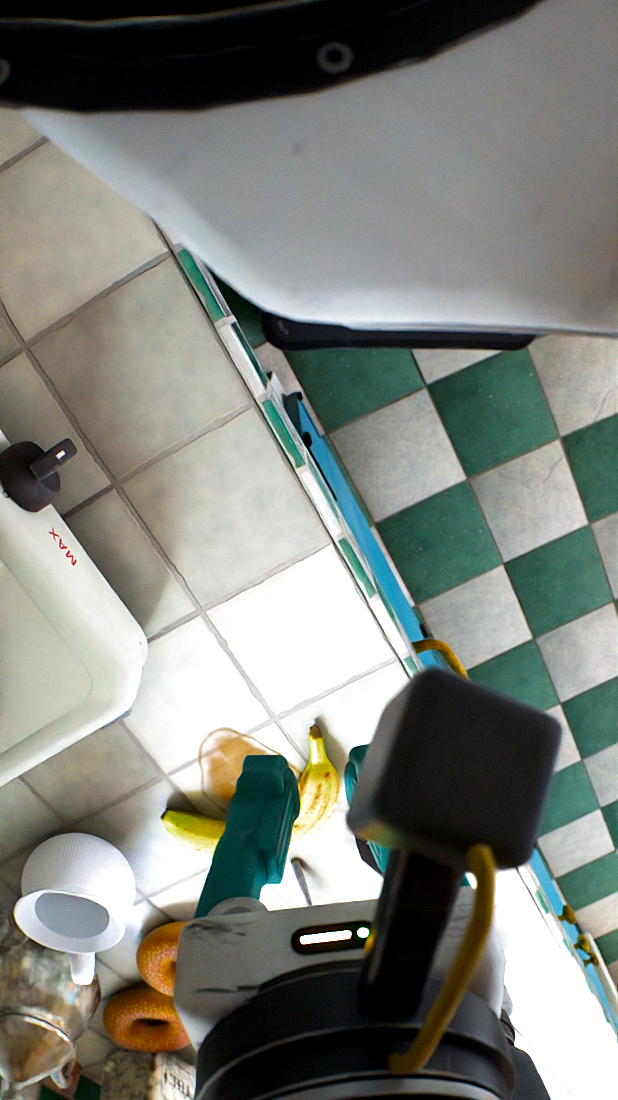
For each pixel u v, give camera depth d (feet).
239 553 1.373
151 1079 2.114
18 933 1.647
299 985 0.407
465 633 4.840
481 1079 0.398
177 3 0.173
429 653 3.825
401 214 0.260
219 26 0.178
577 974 2.549
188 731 1.589
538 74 0.228
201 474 1.261
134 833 1.728
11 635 1.120
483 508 4.329
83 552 1.209
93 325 1.049
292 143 0.232
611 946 7.542
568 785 5.902
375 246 0.267
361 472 4.034
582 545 4.619
